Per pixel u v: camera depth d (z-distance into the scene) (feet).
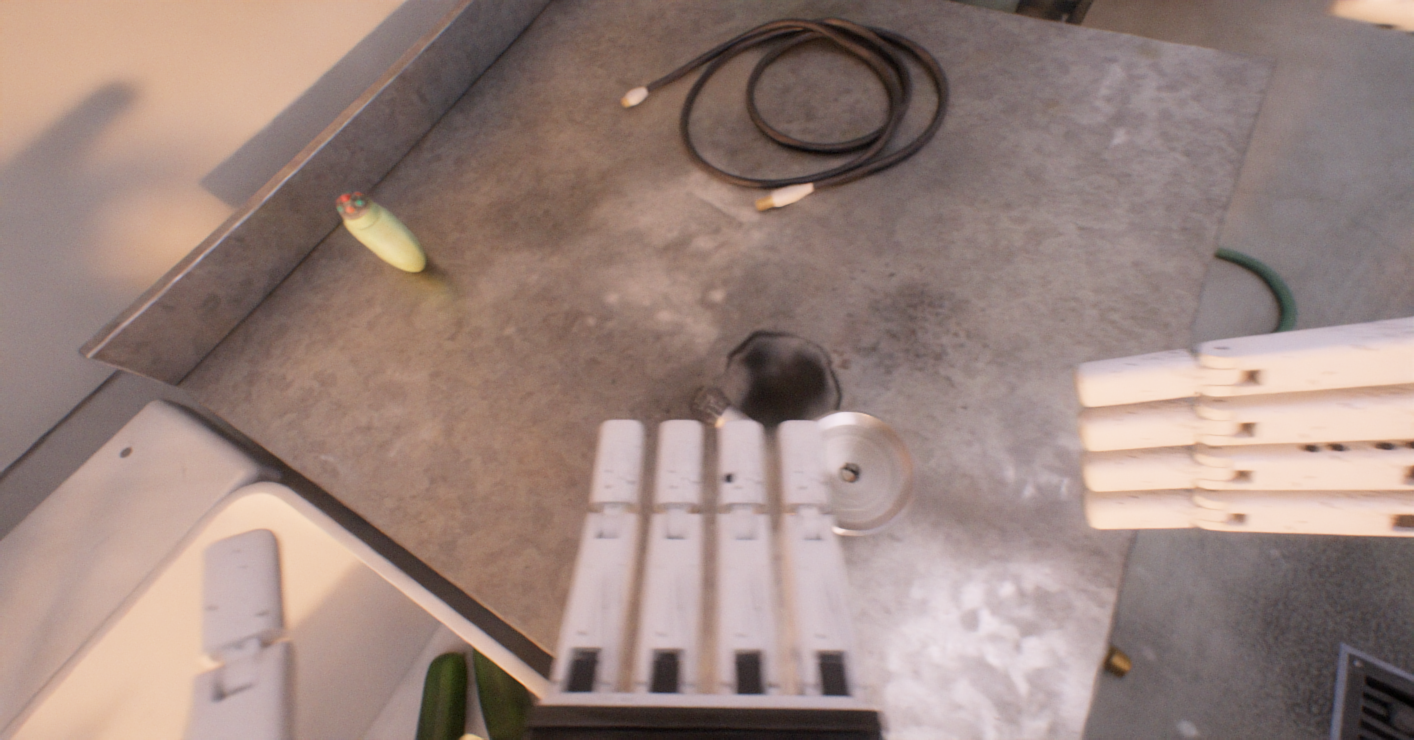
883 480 0.930
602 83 1.541
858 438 0.965
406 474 1.108
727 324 1.168
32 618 1.073
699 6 1.636
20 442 1.298
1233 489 0.591
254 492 1.130
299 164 1.293
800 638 0.433
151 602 1.084
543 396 1.147
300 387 1.226
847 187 1.286
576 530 1.021
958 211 1.222
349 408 1.189
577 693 0.377
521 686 1.763
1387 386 0.512
